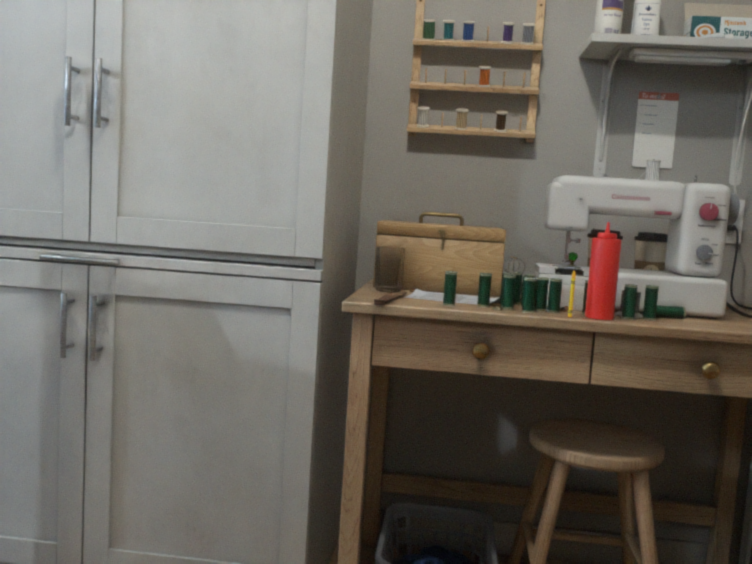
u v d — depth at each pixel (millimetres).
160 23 1503
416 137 1981
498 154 1962
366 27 1875
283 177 1507
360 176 1970
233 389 1564
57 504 1633
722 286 1554
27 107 1551
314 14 1461
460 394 2037
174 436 1588
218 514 1595
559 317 1450
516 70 1936
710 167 1908
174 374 1574
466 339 1492
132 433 1598
